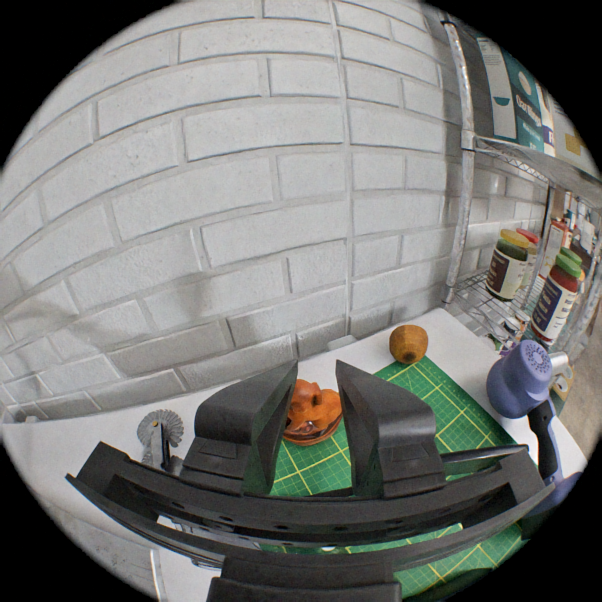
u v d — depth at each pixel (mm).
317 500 51
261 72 208
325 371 325
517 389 178
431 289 546
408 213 404
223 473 55
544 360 169
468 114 262
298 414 200
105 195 220
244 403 76
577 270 206
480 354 308
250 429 65
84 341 296
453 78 258
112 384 362
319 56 210
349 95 256
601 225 309
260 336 428
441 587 62
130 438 236
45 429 204
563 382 789
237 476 54
